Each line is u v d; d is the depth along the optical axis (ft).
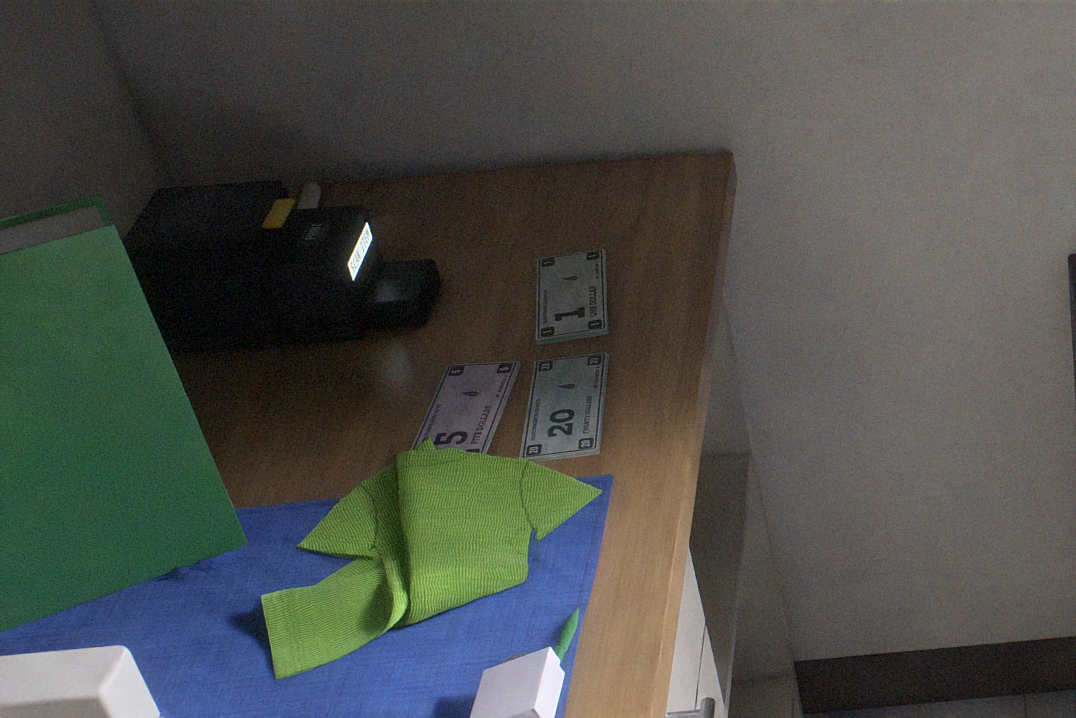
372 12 6.394
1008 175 6.954
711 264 6.054
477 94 6.601
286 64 6.483
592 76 6.592
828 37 6.570
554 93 6.620
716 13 6.485
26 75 5.808
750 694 8.109
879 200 6.976
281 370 5.665
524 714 4.213
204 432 5.417
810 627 8.237
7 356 4.399
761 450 7.633
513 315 5.858
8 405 4.456
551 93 6.619
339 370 5.649
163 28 6.376
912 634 8.310
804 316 7.259
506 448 5.278
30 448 4.535
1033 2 6.549
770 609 7.949
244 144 6.651
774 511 7.829
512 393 5.502
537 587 4.768
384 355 5.705
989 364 7.462
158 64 6.451
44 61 5.926
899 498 7.839
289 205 5.731
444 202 6.486
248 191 5.784
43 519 4.639
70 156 6.031
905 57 6.637
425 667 4.544
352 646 4.589
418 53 6.494
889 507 7.864
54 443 4.559
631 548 4.884
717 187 6.481
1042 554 8.086
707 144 6.784
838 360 7.395
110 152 6.304
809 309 7.241
